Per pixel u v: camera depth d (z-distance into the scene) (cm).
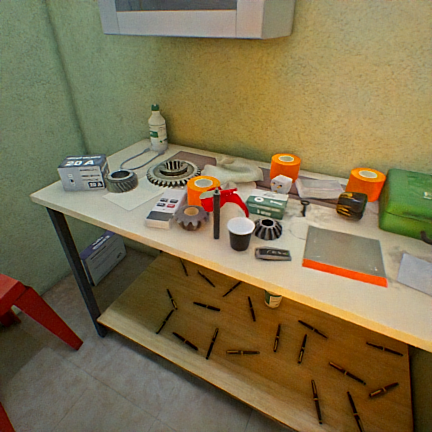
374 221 72.5
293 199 81.4
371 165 86.6
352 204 69.1
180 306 123.0
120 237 160.7
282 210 70.9
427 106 73.0
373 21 69.5
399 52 70.2
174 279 135.8
